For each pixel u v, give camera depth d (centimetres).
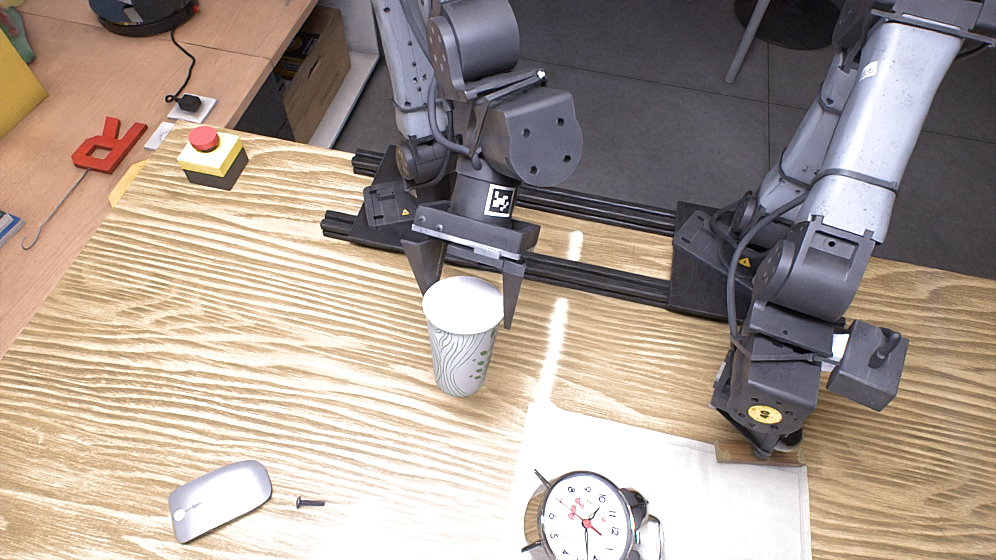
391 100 76.5
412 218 87.4
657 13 271.0
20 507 69.2
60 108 143.2
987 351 84.0
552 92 46.3
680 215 90.6
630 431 76.2
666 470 73.7
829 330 51.9
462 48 47.1
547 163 45.9
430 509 70.5
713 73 250.1
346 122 227.8
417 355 81.0
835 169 48.8
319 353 80.7
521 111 44.0
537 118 44.6
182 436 74.2
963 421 78.4
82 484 70.8
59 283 85.1
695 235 87.4
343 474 72.3
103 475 71.4
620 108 237.1
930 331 85.5
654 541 69.4
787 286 49.2
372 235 86.8
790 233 53.4
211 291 85.2
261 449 73.6
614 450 74.9
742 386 51.4
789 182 68.3
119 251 88.3
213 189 95.1
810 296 48.9
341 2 218.8
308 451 73.7
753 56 256.9
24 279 118.0
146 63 152.7
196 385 77.7
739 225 75.1
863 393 53.0
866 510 72.0
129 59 153.3
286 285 86.1
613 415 77.4
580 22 265.7
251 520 69.3
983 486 74.0
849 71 56.9
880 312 86.9
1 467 71.5
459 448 74.5
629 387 79.5
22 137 137.9
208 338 81.3
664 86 244.9
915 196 217.4
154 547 67.4
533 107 44.3
